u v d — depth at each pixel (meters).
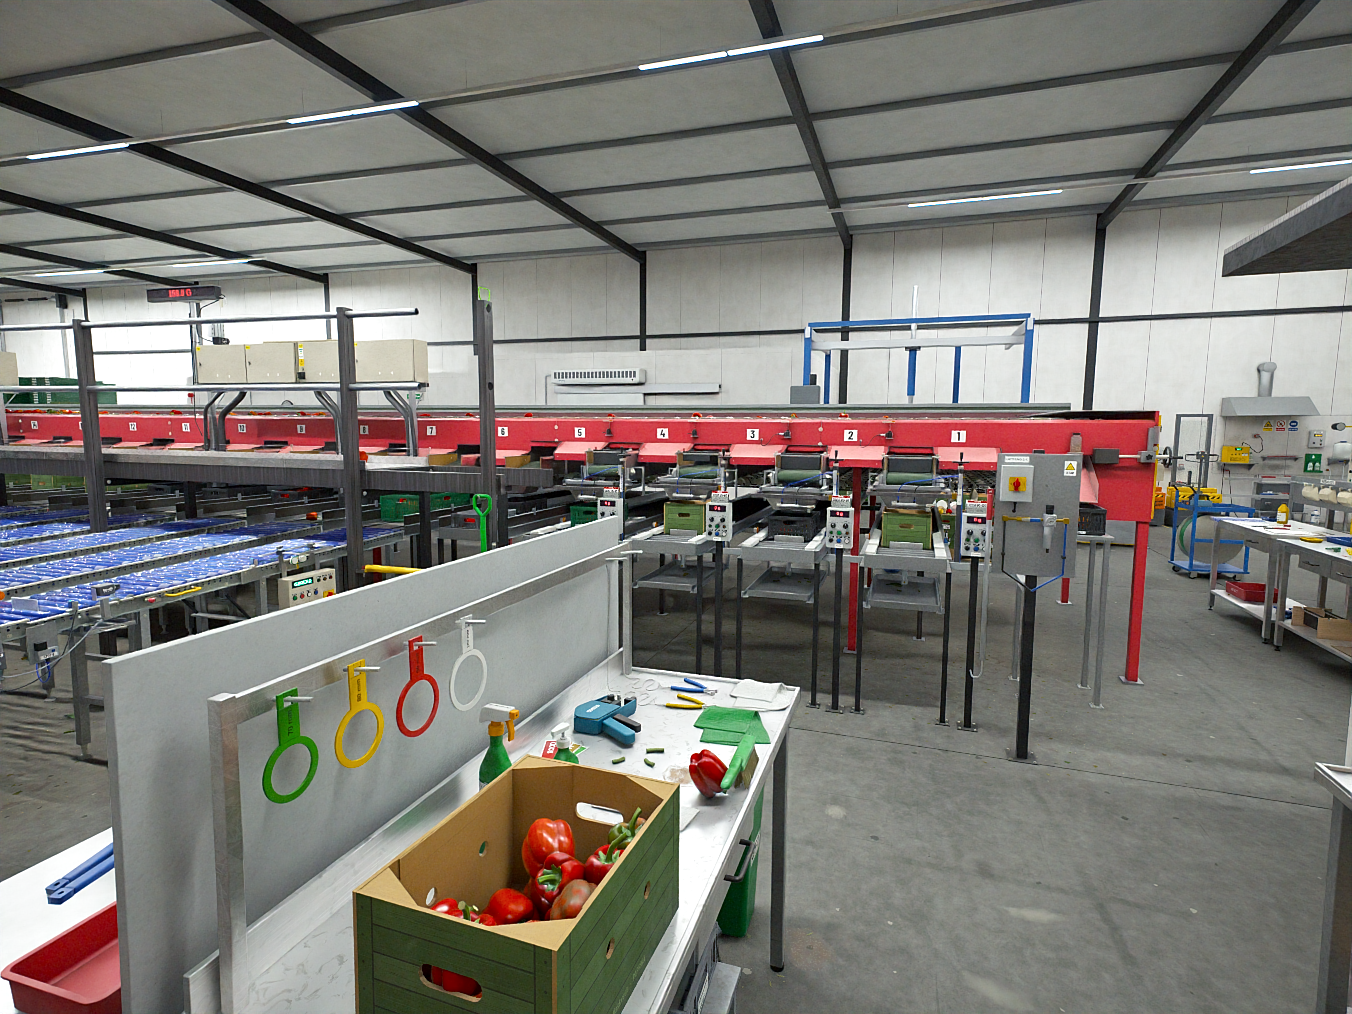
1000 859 2.832
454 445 6.320
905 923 2.461
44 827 3.041
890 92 9.023
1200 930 2.464
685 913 1.188
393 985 0.900
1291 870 2.811
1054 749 3.805
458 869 1.103
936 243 14.993
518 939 0.825
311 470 4.539
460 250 17.237
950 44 7.923
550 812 1.247
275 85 9.051
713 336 16.700
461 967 0.859
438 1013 0.878
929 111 9.556
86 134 10.005
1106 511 4.294
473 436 6.253
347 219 14.371
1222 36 7.833
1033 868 2.779
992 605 6.883
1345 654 4.753
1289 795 3.381
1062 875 2.740
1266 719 4.257
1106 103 9.360
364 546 4.779
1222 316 13.572
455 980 0.871
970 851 2.880
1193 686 4.778
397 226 15.251
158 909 0.956
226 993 0.988
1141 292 13.936
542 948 0.814
